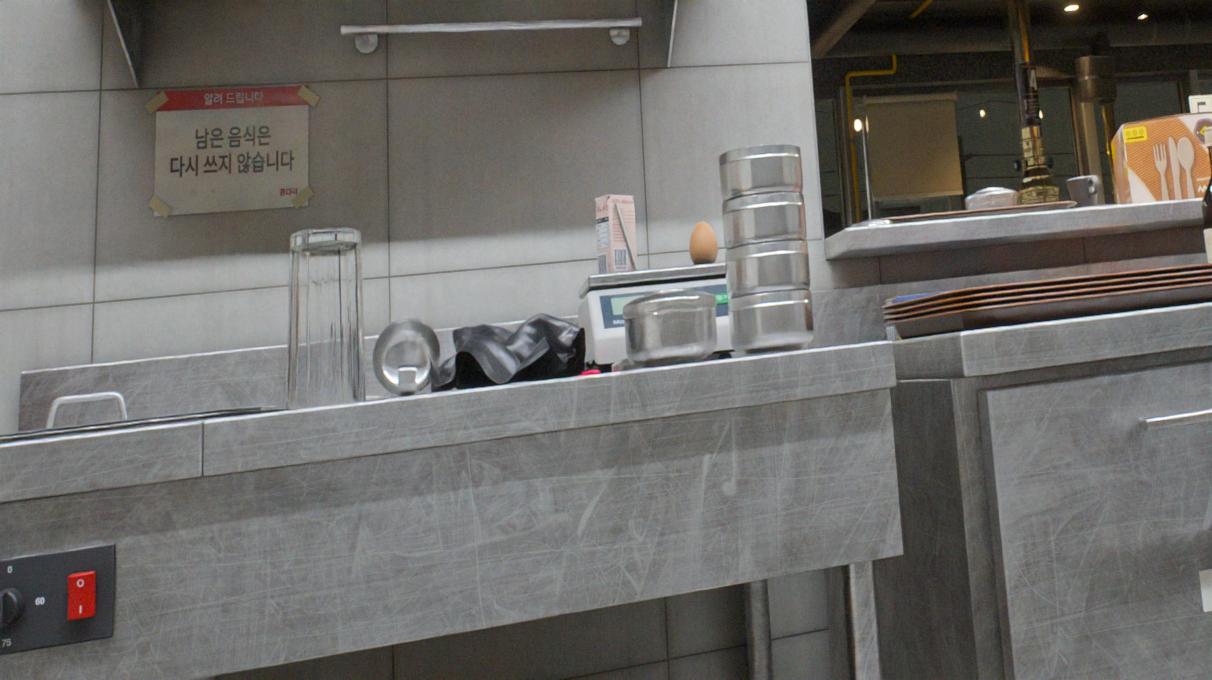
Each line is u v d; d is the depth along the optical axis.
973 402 1.231
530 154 1.751
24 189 1.555
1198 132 2.174
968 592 1.198
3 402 1.503
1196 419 1.215
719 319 1.439
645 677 1.657
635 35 1.831
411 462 1.042
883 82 8.403
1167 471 1.242
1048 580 1.182
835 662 1.705
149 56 1.629
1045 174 4.616
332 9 1.710
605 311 1.436
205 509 0.990
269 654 0.983
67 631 0.943
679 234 1.791
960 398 1.228
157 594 0.969
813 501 1.136
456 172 1.716
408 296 1.665
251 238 1.621
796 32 1.908
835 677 1.707
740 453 1.125
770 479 1.129
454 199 1.708
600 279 1.481
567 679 1.628
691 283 1.512
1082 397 1.231
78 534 0.961
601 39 1.815
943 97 8.525
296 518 1.008
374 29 1.661
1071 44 8.398
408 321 1.514
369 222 1.669
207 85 1.643
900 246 1.760
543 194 1.745
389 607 1.015
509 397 1.065
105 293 1.559
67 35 1.605
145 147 1.606
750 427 1.133
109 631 0.951
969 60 8.631
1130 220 1.871
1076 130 8.916
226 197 1.620
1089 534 1.204
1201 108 2.431
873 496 1.154
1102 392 1.238
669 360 1.163
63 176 1.571
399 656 1.575
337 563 1.011
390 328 1.504
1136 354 1.253
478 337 1.153
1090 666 1.177
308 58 1.688
